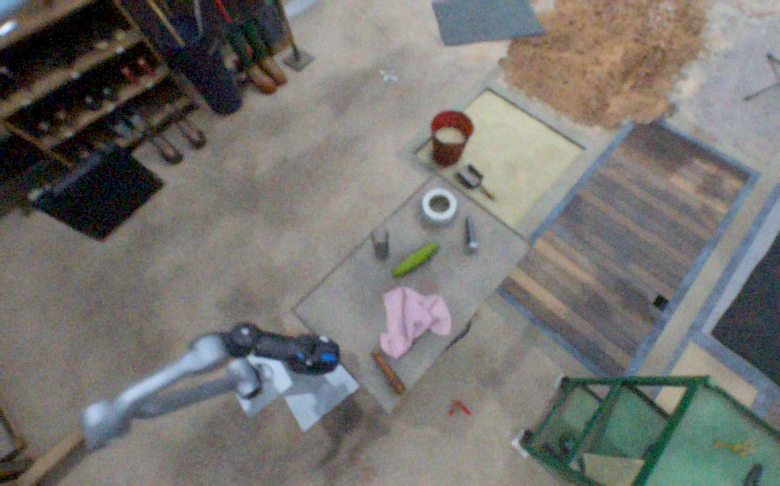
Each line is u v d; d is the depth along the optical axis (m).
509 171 2.228
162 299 1.904
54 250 2.038
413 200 1.140
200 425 1.650
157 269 1.976
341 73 2.578
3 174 2.110
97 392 1.718
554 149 2.291
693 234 1.994
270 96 2.499
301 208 2.118
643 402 1.213
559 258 1.952
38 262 2.009
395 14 2.838
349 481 1.547
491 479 1.538
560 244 1.986
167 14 2.207
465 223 1.102
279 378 1.051
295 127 2.377
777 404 1.635
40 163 2.213
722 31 2.671
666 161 2.200
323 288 1.025
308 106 2.452
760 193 2.093
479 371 1.720
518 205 2.117
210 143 2.337
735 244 1.964
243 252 2.008
